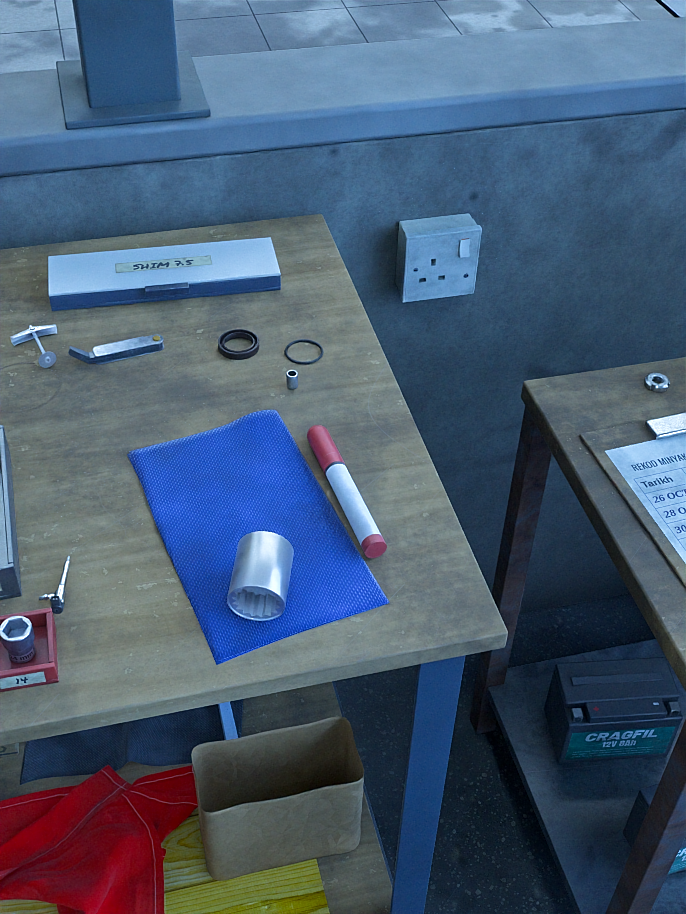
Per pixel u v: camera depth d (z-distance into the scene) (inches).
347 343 39.57
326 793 44.24
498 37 49.40
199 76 45.83
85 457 35.01
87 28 40.85
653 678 56.97
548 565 68.15
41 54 128.92
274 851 46.40
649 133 48.63
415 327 52.77
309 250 43.81
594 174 49.38
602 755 57.76
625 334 56.51
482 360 55.28
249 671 29.30
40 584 31.26
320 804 44.73
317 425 35.29
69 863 46.79
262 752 46.59
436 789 37.03
